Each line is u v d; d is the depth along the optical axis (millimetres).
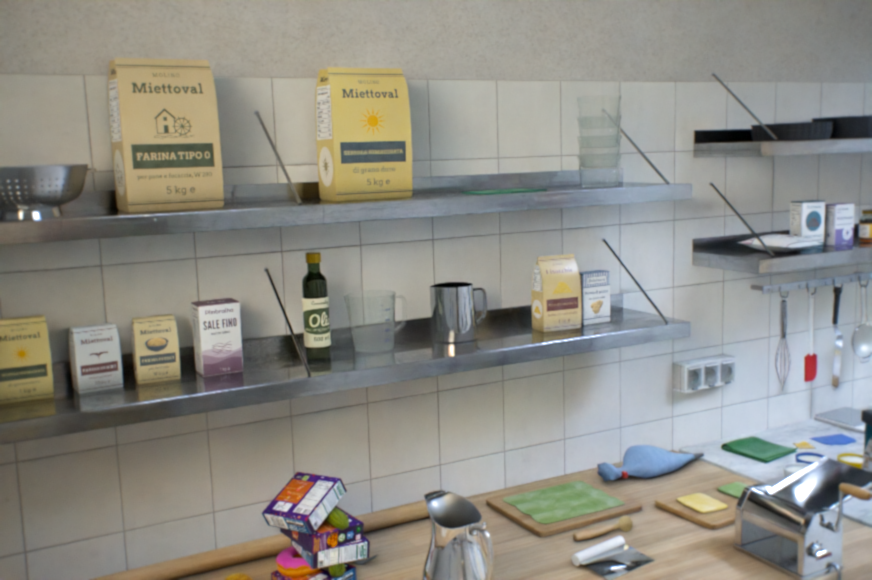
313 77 2139
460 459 2454
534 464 2571
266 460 2198
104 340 1863
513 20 2369
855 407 3181
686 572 1997
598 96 2522
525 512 2305
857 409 3086
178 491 2107
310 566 1943
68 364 1960
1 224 1619
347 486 2307
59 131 1901
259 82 2081
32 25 1855
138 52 1954
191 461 2113
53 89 1887
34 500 1965
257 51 2071
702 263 2713
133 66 1804
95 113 1929
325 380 1941
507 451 2522
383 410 2328
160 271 2029
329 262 2212
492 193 2127
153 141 1814
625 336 2309
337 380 1954
